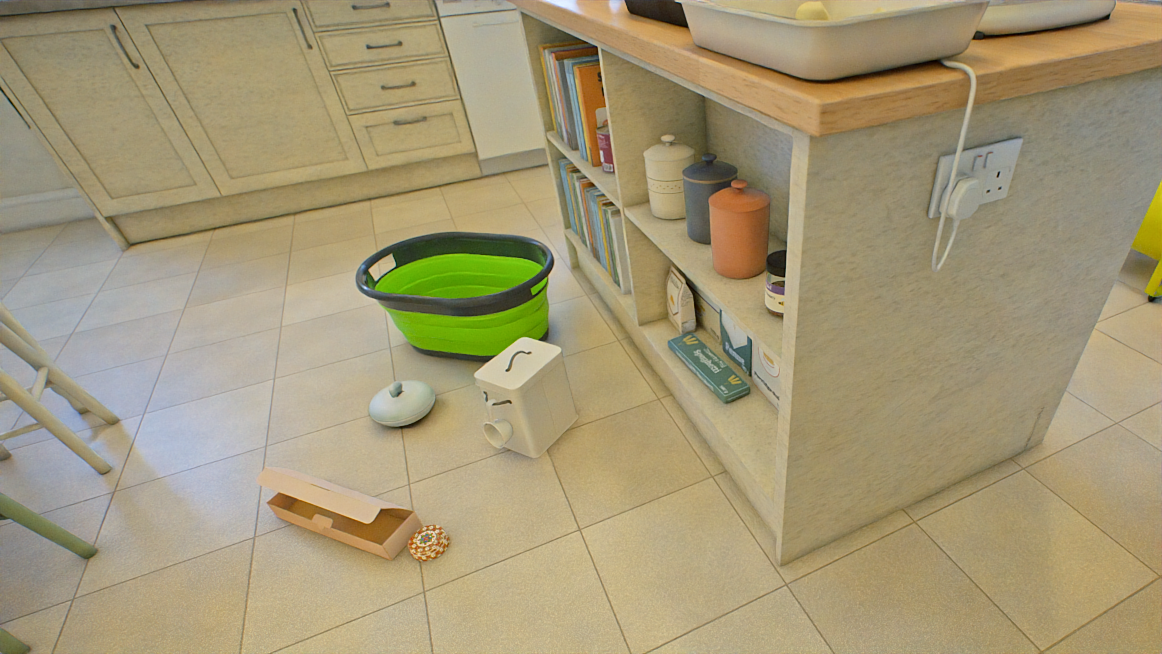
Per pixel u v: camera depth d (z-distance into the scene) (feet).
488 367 4.646
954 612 3.701
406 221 8.842
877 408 3.442
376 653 3.641
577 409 5.351
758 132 3.943
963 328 3.375
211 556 4.254
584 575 4.011
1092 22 2.928
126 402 5.692
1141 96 2.929
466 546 4.234
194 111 7.944
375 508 3.999
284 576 4.099
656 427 5.124
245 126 8.267
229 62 7.828
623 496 4.537
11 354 6.431
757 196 3.482
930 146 2.499
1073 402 5.163
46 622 3.895
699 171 3.845
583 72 4.931
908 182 2.558
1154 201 6.050
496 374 4.571
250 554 4.254
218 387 5.820
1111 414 5.028
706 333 5.243
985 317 3.412
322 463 4.943
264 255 8.120
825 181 2.356
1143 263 7.000
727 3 2.880
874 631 3.625
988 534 4.139
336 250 8.154
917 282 2.963
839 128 2.091
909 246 2.788
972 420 4.051
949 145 2.544
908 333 3.168
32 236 8.959
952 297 3.163
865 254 2.687
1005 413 4.214
